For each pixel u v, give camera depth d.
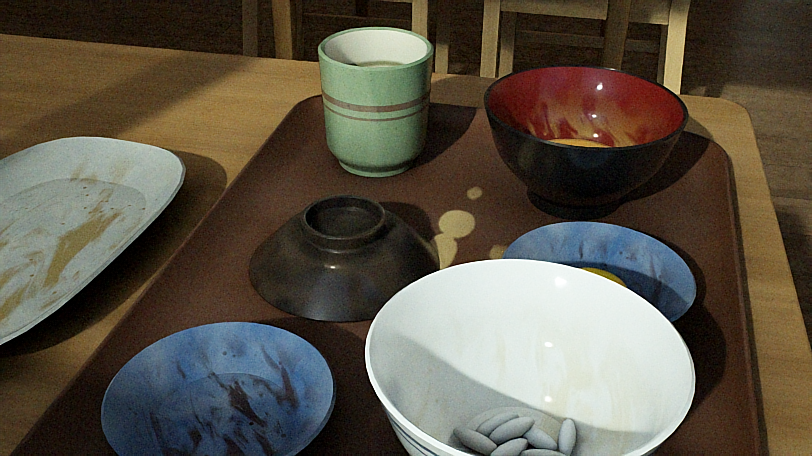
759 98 2.427
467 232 0.510
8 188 0.537
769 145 2.198
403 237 0.470
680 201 0.542
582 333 0.374
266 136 0.622
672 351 0.336
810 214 1.932
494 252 0.495
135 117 0.645
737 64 2.623
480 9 2.998
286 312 0.449
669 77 1.899
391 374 0.344
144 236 0.516
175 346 0.396
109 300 0.466
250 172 0.547
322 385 0.376
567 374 0.374
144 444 0.358
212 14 2.934
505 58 2.345
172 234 0.518
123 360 0.411
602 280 0.367
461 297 0.375
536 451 0.345
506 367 0.380
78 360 0.427
